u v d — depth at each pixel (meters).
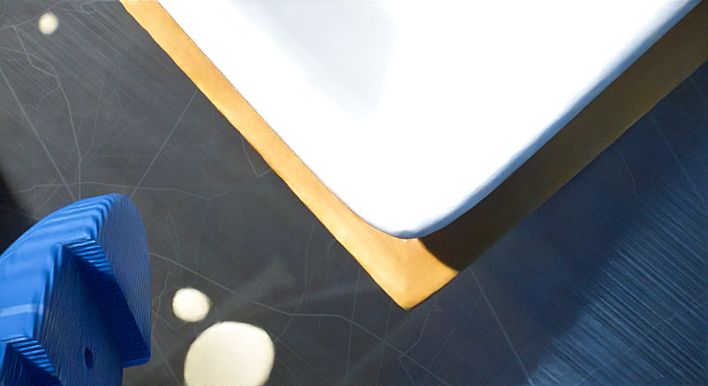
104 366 0.095
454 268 0.173
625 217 0.205
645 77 0.166
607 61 0.154
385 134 0.163
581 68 0.154
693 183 0.202
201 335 0.217
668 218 0.204
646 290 0.205
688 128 0.202
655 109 0.202
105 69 0.215
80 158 0.217
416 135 0.165
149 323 0.100
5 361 0.084
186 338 0.218
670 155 0.203
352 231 0.174
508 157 0.157
